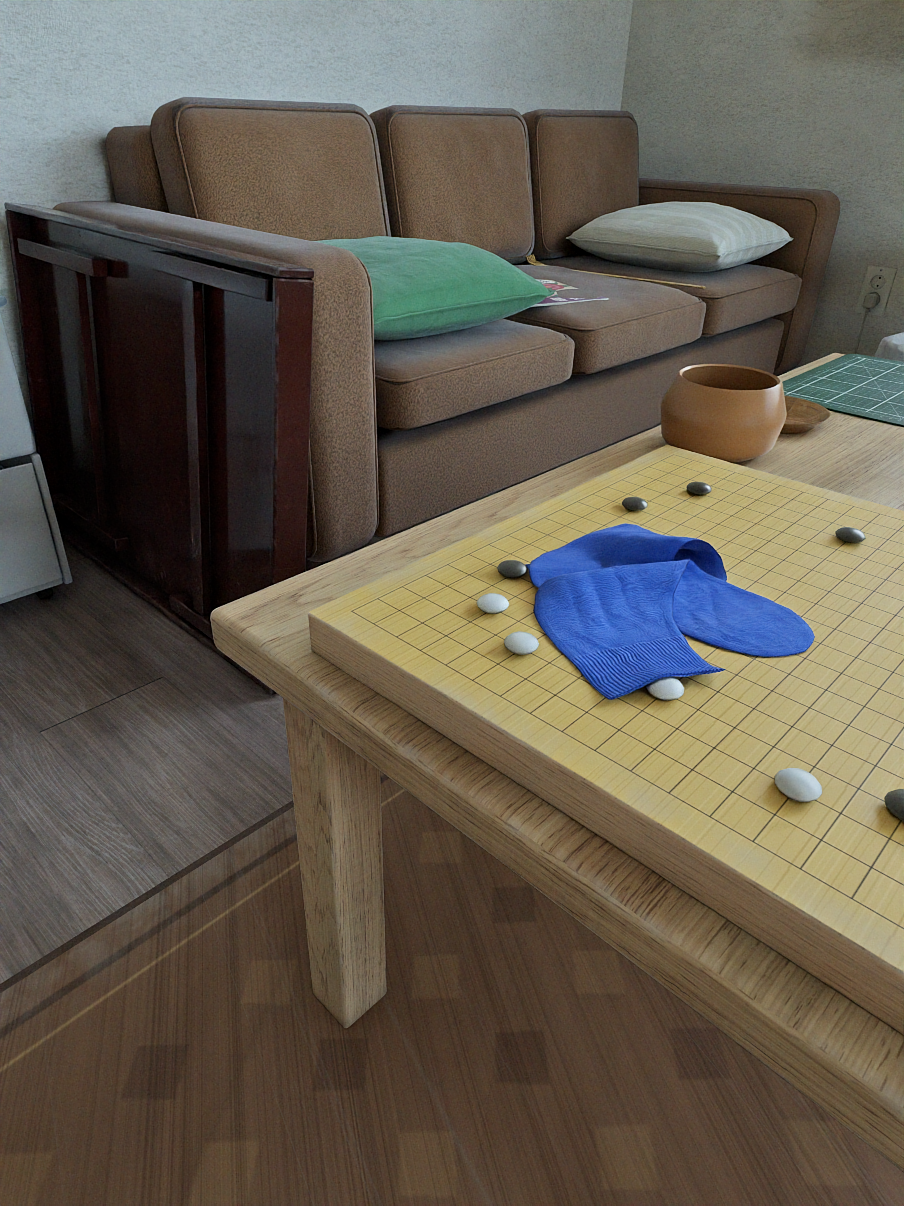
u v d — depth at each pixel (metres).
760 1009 0.332
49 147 1.491
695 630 0.507
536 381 1.467
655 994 0.818
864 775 0.402
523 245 2.030
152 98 1.583
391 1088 0.735
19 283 1.478
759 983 0.338
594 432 1.726
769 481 0.726
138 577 1.493
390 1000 0.805
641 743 0.418
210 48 1.626
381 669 0.484
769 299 2.017
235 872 0.935
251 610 0.577
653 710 0.441
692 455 0.779
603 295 1.700
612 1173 0.683
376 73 1.906
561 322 1.581
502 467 1.539
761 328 2.132
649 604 0.526
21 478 1.305
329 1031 0.778
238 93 1.695
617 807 0.385
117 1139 0.698
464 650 0.487
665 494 0.697
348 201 1.646
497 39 2.121
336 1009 0.775
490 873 0.940
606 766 0.402
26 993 0.807
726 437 0.809
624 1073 0.751
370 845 0.689
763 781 0.396
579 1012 0.799
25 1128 0.705
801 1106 0.733
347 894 0.691
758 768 0.404
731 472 0.743
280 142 1.512
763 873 0.348
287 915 0.886
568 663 0.477
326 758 0.604
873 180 2.160
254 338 1.077
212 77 1.648
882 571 0.584
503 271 1.413
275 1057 0.756
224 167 1.451
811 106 2.201
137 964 0.835
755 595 0.547
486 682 0.459
